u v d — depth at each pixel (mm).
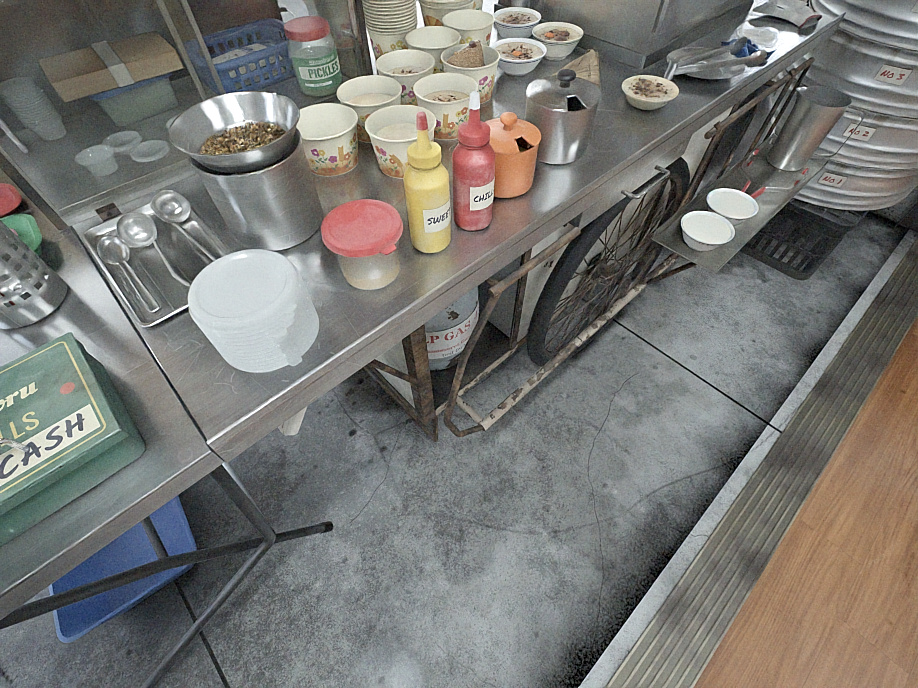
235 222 632
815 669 986
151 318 599
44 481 413
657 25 964
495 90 977
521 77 1014
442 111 805
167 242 691
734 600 1065
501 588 1088
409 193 588
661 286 1679
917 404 1370
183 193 768
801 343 1513
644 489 1227
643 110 917
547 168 797
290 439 1330
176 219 718
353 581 1102
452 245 679
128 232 678
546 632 1033
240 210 609
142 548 1152
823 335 1532
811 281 1683
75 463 425
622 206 965
